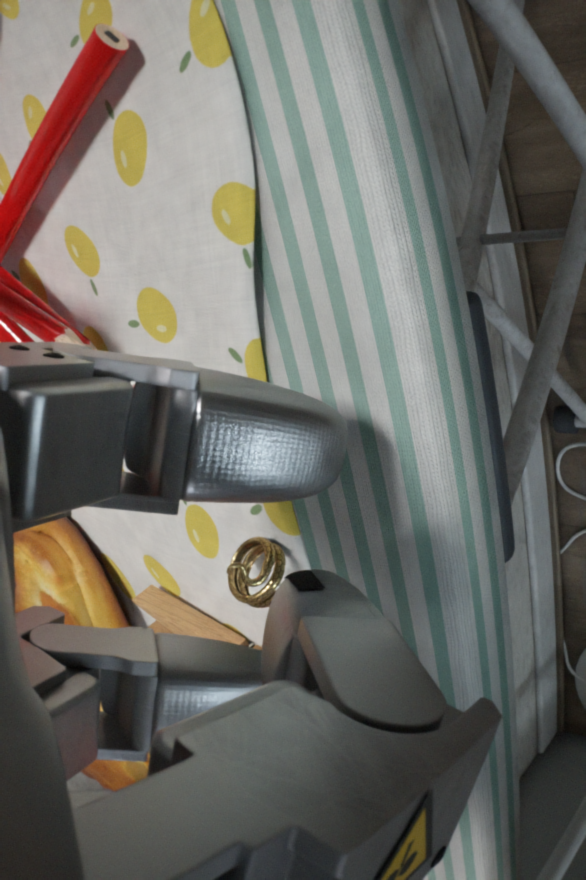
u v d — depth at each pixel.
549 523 1.152
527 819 1.155
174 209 0.155
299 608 0.104
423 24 0.810
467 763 0.071
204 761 0.060
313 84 0.118
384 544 0.160
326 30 0.112
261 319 0.155
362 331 0.137
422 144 0.129
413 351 0.135
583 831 0.901
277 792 0.058
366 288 0.132
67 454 0.097
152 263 0.172
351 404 0.148
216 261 0.153
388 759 0.065
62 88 0.149
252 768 0.061
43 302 0.200
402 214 0.126
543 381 0.481
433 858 0.077
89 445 0.101
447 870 0.209
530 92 0.858
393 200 0.124
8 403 0.090
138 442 0.128
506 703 0.181
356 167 0.122
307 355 0.151
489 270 0.958
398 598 0.165
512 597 1.102
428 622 0.161
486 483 0.157
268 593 0.177
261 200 0.140
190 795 0.055
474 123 0.885
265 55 0.121
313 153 0.125
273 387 0.127
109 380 0.106
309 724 0.070
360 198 0.124
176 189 0.152
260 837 0.051
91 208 0.181
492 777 0.183
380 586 0.167
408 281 0.130
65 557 0.263
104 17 0.144
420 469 0.144
